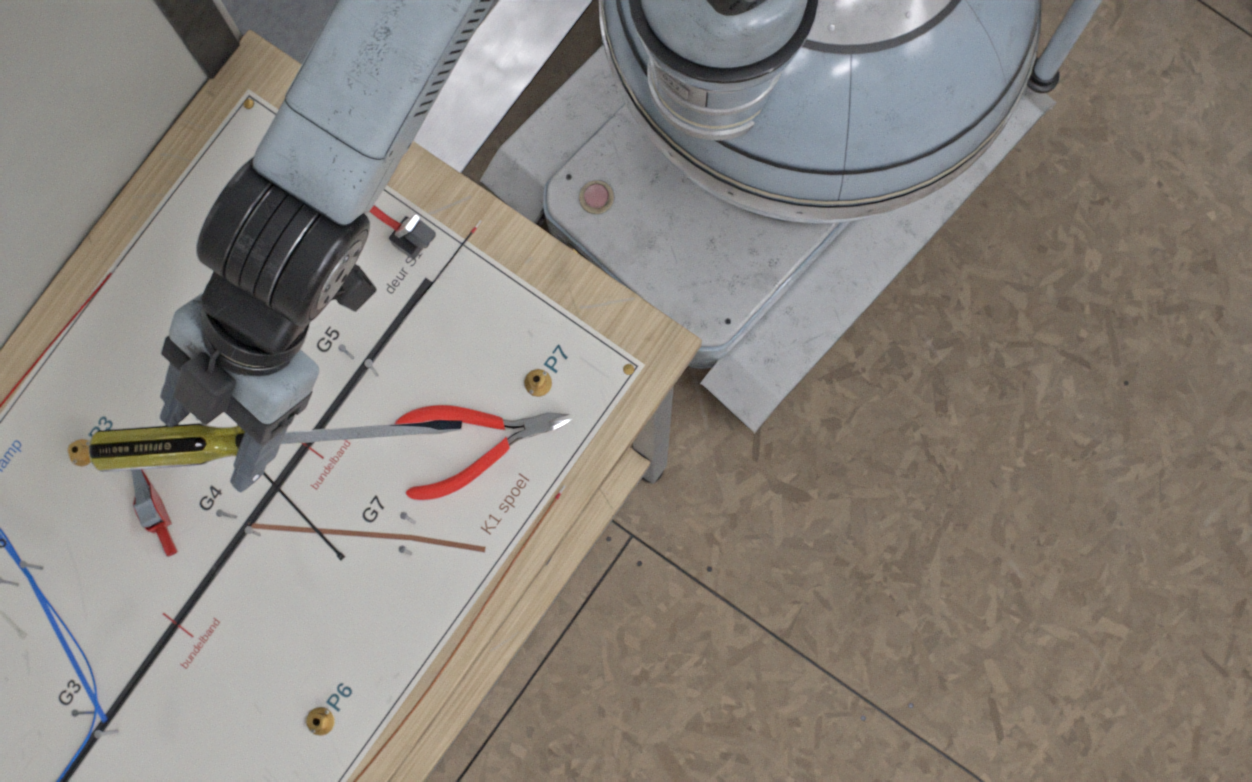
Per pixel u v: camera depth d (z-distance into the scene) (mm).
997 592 2226
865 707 2197
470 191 1458
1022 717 2190
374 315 1436
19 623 1385
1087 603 2220
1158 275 2313
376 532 1396
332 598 1385
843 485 2260
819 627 2221
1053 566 2231
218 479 1408
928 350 2297
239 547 1396
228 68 1487
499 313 1434
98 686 1373
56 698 1371
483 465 1396
